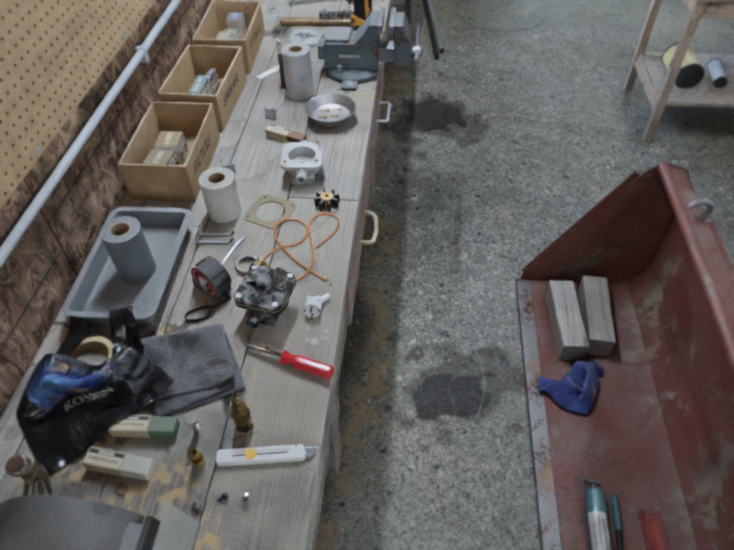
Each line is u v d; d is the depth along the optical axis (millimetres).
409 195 2766
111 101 1453
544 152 2970
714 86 2939
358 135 1757
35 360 1243
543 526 1754
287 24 2209
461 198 2748
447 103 3271
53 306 1313
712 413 1756
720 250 1801
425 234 2594
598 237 2195
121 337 1243
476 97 3307
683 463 1829
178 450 1107
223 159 1688
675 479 1821
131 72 1545
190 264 1425
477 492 1840
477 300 2346
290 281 1283
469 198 2748
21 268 1198
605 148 2986
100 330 1293
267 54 2081
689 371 1914
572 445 1919
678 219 1768
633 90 3336
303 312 1319
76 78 1305
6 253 1110
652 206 2069
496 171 2876
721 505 1668
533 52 3630
